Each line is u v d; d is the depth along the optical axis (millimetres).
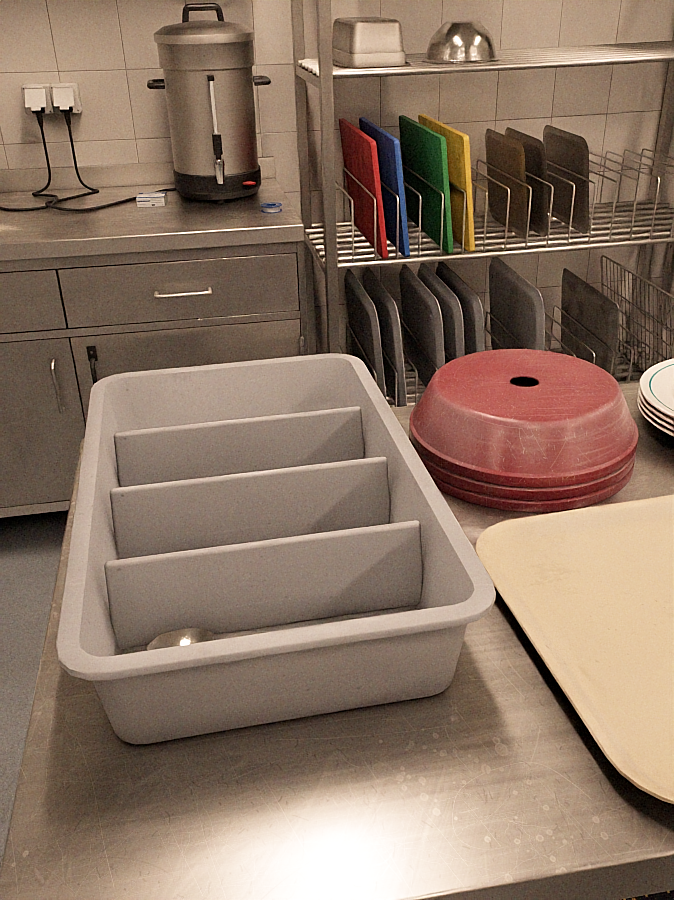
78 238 2007
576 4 2541
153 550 850
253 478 838
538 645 717
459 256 2325
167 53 2142
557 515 889
